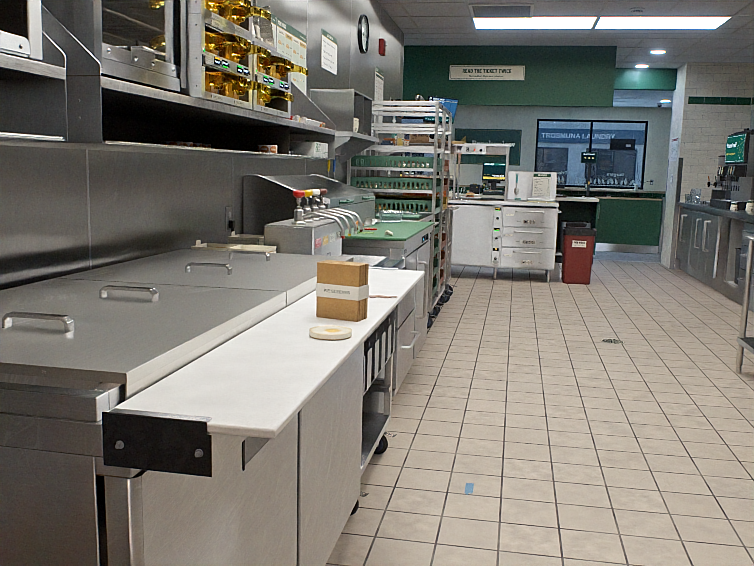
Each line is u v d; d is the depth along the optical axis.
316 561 1.958
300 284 1.835
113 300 1.548
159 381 1.100
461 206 8.496
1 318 1.342
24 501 0.994
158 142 2.763
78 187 2.282
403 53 8.332
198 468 0.934
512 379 4.487
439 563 2.354
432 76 9.103
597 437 3.527
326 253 2.867
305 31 4.563
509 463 3.185
